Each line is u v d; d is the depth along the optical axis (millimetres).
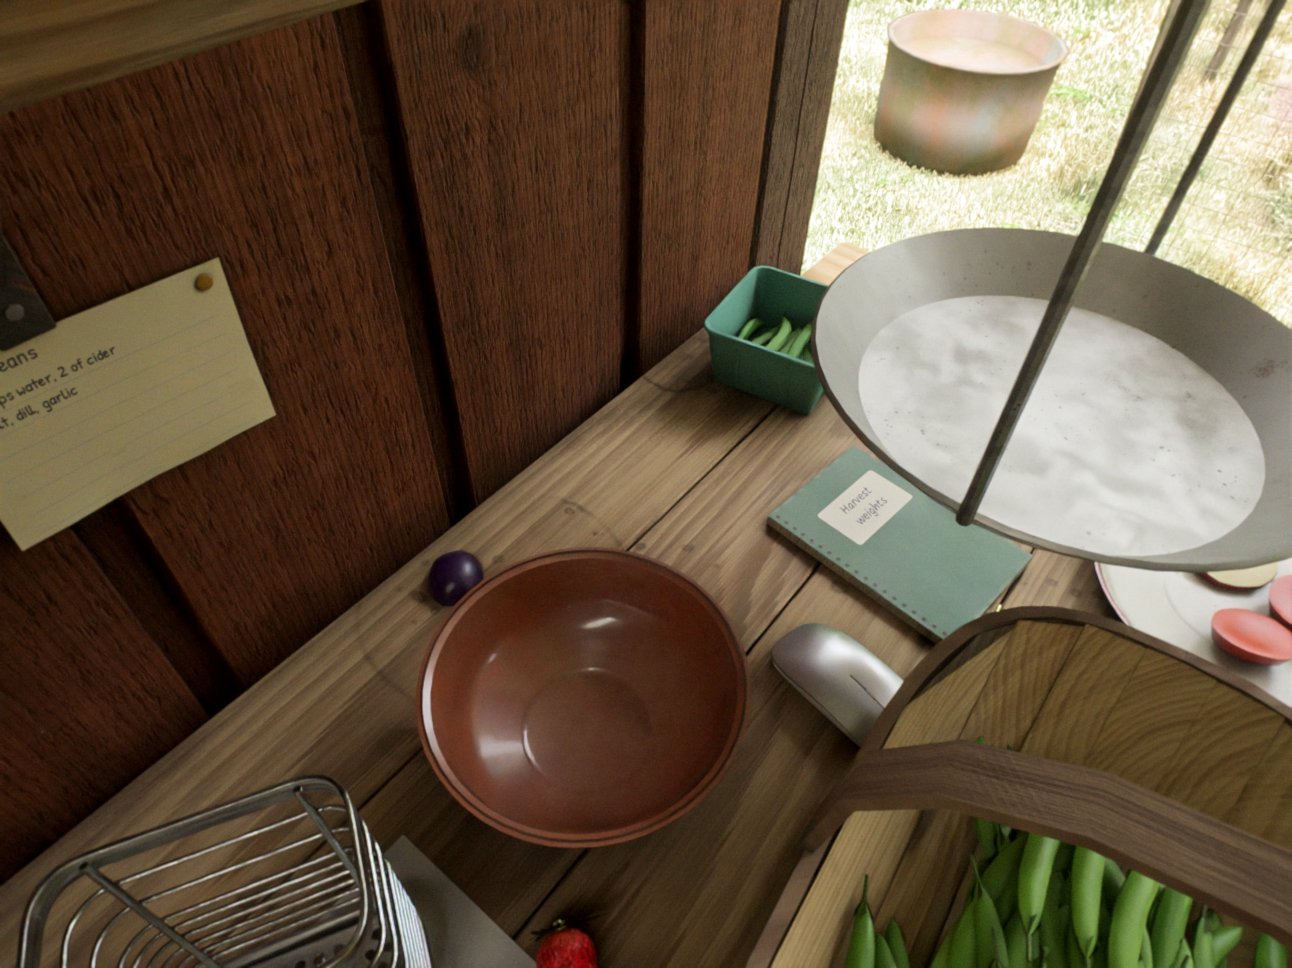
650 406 781
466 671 547
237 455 495
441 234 542
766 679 585
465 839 506
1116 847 265
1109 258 575
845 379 504
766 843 508
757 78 757
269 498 530
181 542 492
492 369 648
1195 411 508
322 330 502
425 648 598
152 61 181
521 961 461
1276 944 403
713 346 765
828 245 4248
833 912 403
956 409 506
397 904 385
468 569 628
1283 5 455
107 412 415
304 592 596
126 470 436
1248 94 5588
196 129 391
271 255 452
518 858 499
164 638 528
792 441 751
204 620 534
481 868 495
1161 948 395
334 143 451
